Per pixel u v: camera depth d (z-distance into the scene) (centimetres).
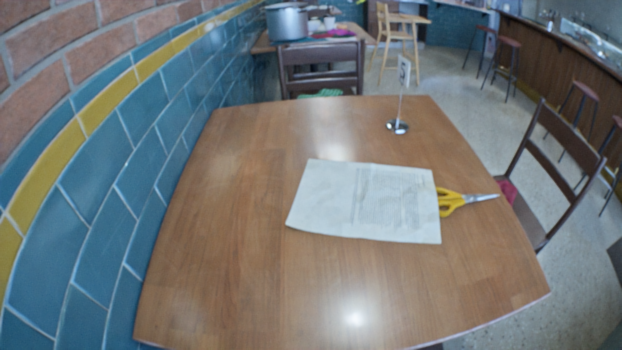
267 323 35.5
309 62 114.7
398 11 348.7
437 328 32.5
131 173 42.0
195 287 39.9
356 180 58.2
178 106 63.1
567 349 58.7
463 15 374.2
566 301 80.3
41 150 18.9
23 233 14.2
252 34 157.7
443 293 36.9
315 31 178.7
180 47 61.5
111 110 35.4
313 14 230.7
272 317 36.3
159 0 45.7
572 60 163.5
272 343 33.0
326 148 67.5
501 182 89.8
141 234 43.2
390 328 33.8
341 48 110.9
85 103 28.0
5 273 9.1
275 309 37.4
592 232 106.3
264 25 204.8
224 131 77.1
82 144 28.2
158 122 53.0
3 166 11.7
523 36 239.8
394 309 36.2
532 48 229.7
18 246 12.8
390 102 85.3
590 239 103.0
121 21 33.9
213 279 41.4
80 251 25.3
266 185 58.6
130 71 40.2
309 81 119.6
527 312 85.4
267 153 67.3
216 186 59.1
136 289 37.5
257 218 51.7
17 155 14.2
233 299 38.6
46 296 15.4
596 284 77.5
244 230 49.5
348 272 42.0
